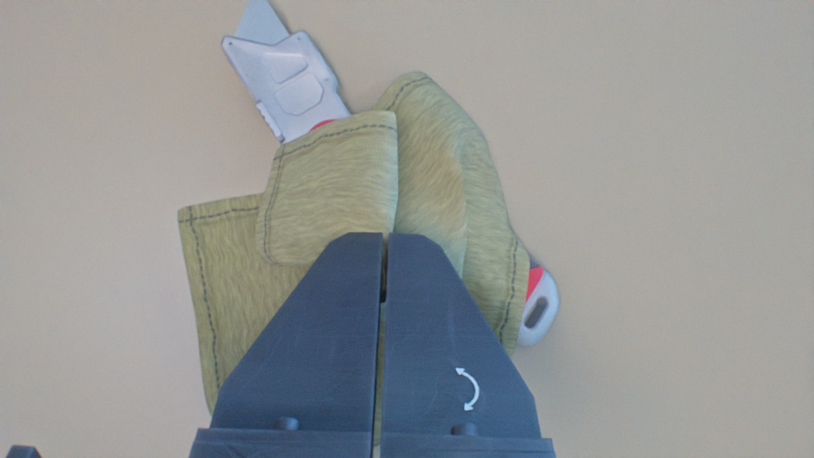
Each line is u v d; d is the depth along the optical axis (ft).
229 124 0.727
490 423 0.411
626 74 0.781
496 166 0.755
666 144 0.779
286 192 0.638
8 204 0.695
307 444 0.366
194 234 0.708
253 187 0.724
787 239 0.786
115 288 0.700
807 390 0.773
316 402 0.417
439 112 0.657
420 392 0.429
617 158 0.771
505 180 0.754
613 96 0.777
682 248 0.770
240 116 0.729
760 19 0.807
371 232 0.572
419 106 0.665
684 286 0.767
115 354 0.694
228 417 0.403
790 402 0.769
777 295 0.778
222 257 0.708
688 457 0.750
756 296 0.775
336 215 0.576
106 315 0.697
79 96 0.712
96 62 0.717
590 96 0.774
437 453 0.366
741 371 0.766
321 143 0.625
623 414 0.746
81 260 0.698
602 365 0.748
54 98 0.709
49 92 0.709
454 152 0.634
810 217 0.792
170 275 0.707
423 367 0.447
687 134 0.783
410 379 0.437
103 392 0.689
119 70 0.719
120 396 0.691
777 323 0.776
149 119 0.719
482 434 0.404
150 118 0.719
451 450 0.368
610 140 0.772
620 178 0.769
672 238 0.770
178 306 0.706
